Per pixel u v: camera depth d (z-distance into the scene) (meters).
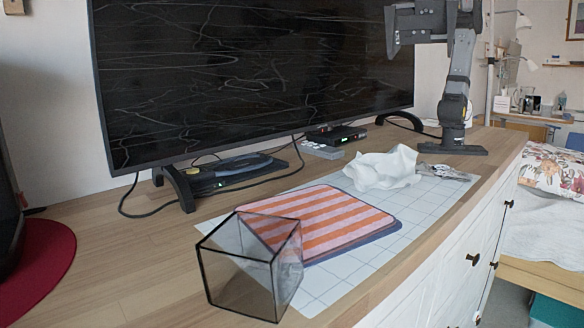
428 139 0.907
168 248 0.400
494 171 0.612
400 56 1.001
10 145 0.477
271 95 0.679
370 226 0.427
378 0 0.873
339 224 0.439
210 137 0.601
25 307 0.268
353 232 0.415
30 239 0.405
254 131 0.667
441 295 0.544
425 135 0.958
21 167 0.495
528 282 1.090
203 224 0.465
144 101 0.503
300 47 0.708
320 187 0.577
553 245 0.974
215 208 0.521
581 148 1.399
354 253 0.374
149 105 0.510
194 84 0.558
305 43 0.715
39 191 0.524
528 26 1.710
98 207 0.529
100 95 0.452
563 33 2.560
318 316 0.276
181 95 0.546
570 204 0.961
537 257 1.023
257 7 0.612
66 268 0.340
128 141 0.497
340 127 0.965
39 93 0.497
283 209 0.496
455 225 0.466
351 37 0.819
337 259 0.365
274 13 0.642
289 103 0.717
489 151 0.755
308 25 0.711
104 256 0.376
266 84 0.665
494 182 0.627
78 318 0.264
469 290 0.754
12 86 0.463
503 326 1.217
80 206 0.532
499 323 1.239
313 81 0.755
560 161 1.031
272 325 0.268
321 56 0.757
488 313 1.313
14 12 0.429
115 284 0.321
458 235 0.525
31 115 0.494
